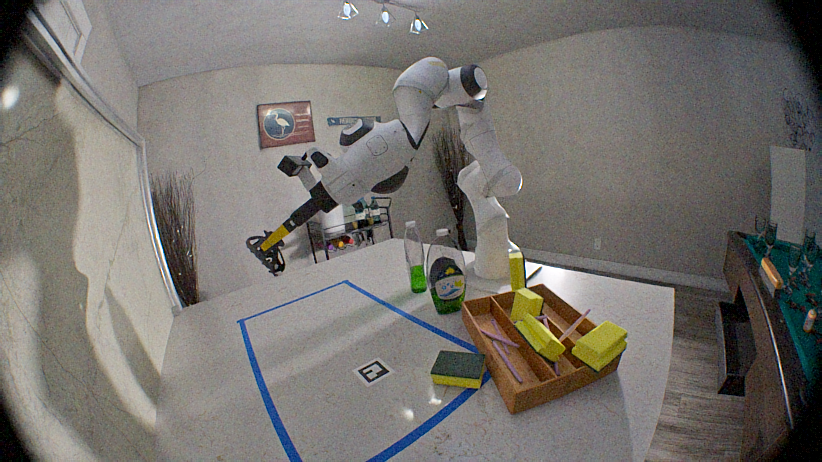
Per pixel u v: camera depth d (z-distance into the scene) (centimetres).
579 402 35.3
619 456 21.2
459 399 43.8
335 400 46.8
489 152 79.6
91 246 30.3
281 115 206.2
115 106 80.3
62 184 17.8
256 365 58.2
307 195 233.4
